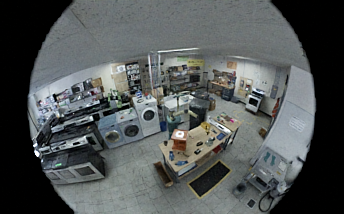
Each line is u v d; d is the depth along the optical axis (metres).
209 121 2.705
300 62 0.390
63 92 3.217
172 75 6.274
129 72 4.889
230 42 0.809
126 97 4.832
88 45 0.449
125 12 0.219
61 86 3.215
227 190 1.640
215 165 2.377
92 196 1.355
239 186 1.602
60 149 1.479
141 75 5.570
